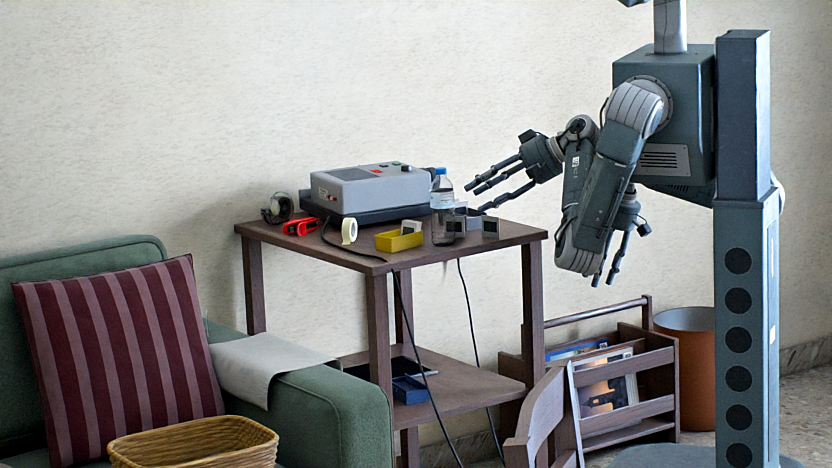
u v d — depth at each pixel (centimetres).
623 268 583.1
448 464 556.0
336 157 520.3
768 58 445.0
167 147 491.6
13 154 468.8
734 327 448.4
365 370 508.8
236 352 457.0
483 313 556.2
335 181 490.0
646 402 560.5
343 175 496.2
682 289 597.9
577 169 453.3
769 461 458.2
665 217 589.4
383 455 431.8
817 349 633.7
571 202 448.4
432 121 535.9
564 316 553.8
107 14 476.8
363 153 524.9
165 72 488.1
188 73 491.7
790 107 611.6
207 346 455.1
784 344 626.5
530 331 487.8
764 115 444.0
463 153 543.5
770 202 445.7
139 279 450.2
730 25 592.1
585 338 574.1
